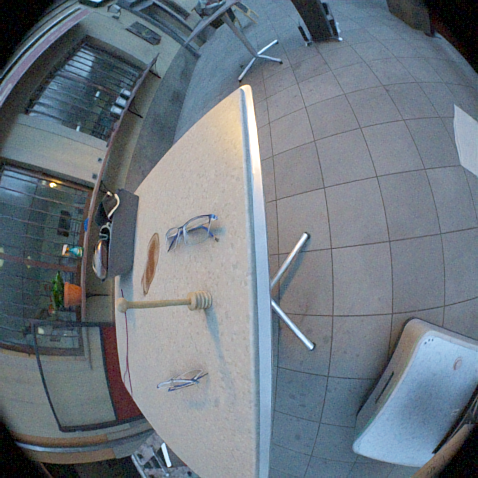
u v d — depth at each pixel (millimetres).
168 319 256
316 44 859
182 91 2328
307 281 808
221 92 1605
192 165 269
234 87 1461
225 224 197
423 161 447
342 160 748
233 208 193
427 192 443
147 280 327
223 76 1674
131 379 397
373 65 567
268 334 155
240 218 184
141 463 390
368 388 500
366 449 244
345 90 727
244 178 189
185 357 217
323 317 727
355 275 661
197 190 246
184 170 285
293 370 765
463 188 278
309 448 566
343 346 636
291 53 1028
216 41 2318
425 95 354
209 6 634
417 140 458
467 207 267
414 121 452
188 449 193
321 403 625
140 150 1765
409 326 377
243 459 128
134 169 1707
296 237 878
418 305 438
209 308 196
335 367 635
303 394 698
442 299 352
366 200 658
